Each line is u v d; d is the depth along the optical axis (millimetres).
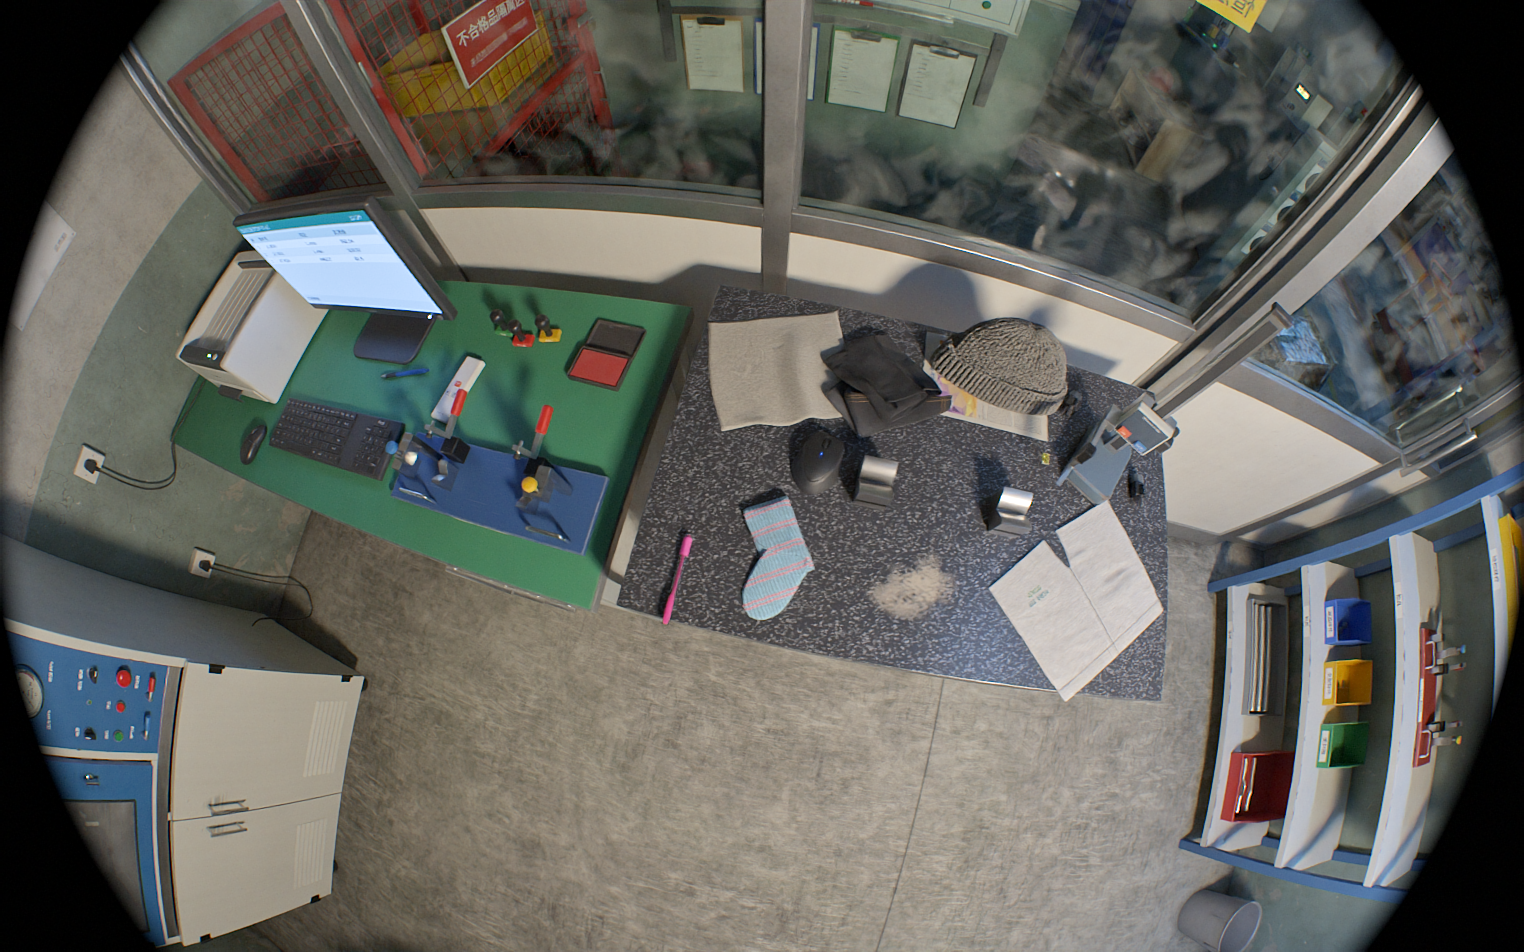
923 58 1292
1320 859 681
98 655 416
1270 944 709
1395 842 394
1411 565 659
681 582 714
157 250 712
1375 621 884
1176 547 1567
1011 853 1226
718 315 875
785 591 703
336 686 1183
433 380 929
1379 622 865
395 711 1366
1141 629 673
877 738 1377
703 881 1221
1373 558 950
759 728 1392
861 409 768
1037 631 680
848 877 1224
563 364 935
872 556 727
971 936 1127
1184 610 1481
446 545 808
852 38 1287
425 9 1229
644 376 923
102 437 660
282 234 640
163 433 890
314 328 976
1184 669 1405
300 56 895
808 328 863
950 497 758
